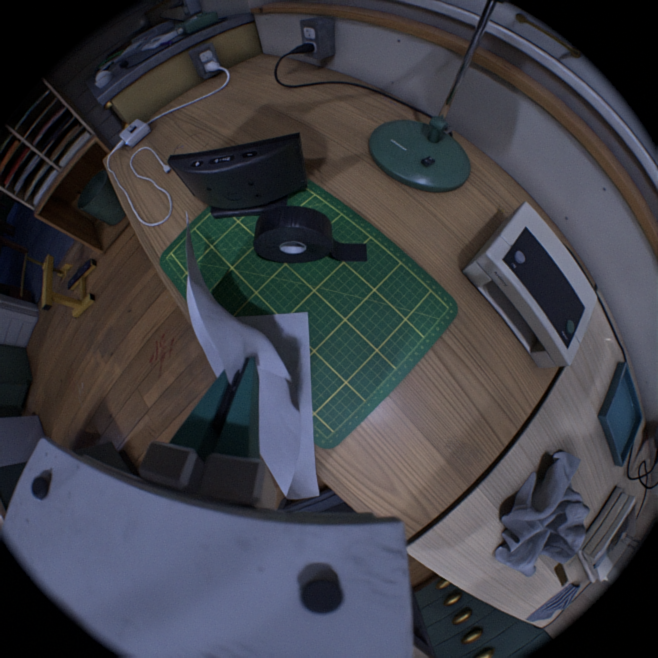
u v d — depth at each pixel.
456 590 0.605
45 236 1.311
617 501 0.173
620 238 0.177
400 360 0.276
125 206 0.339
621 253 0.188
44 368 1.110
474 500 0.248
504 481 0.248
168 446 0.054
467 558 0.232
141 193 0.340
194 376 1.039
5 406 0.811
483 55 0.148
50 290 0.826
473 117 0.271
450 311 0.280
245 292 0.296
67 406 1.058
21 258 1.338
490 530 0.237
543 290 0.214
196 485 0.052
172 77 0.336
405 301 0.285
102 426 1.028
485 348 0.275
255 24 0.303
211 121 0.358
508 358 0.271
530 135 0.213
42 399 1.079
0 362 0.789
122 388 1.051
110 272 1.153
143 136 0.367
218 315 0.098
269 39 0.344
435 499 0.252
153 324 1.085
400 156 0.294
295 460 0.173
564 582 0.176
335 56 0.325
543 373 0.264
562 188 0.232
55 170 0.562
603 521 0.176
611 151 0.121
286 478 0.195
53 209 0.737
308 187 0.313
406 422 0.269
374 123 0.332
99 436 1.021
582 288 0.211
